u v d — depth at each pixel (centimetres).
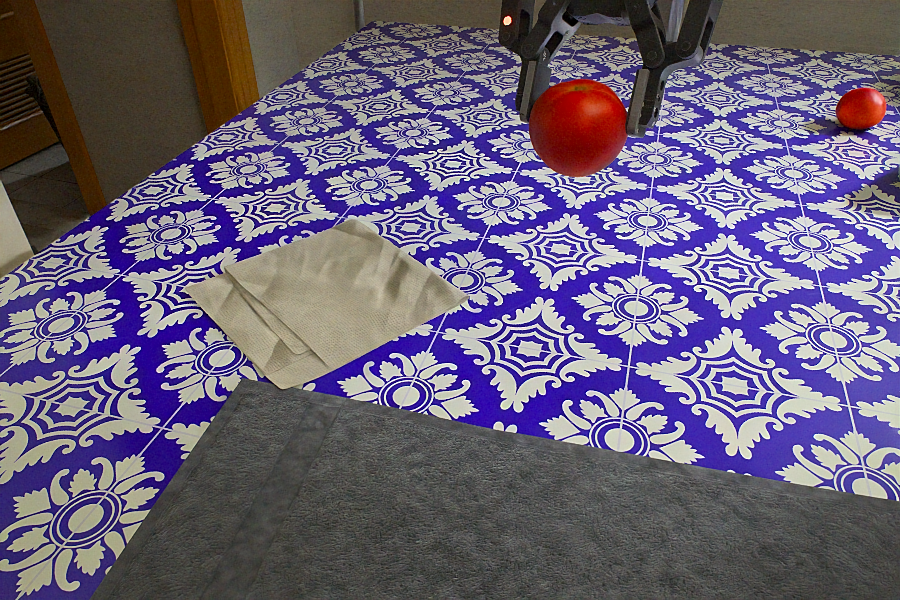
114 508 43.3
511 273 64.0
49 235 250.6
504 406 50.1
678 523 41.4
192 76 195.7
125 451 47.1
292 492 43.6
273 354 54.8
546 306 59.8
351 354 54.7
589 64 113.1
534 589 38.1
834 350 54.6
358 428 48.0
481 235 69.6
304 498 43.2
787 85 103.7
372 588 38.3
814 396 50.5
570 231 70.0
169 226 71.9
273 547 40.4
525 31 45.7
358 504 42.8
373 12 194.3
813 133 89.1
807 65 111.1
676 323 57.6
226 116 188.1
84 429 48.8
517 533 41.0
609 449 46.7
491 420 49.0
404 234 69.9
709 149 85.6
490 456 45.8
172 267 65.6
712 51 117.8
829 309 58.9
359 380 52.5
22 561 40.4
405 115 96.1
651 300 60.3
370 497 43.2
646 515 41.9
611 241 68.3
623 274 63.6
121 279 64.0
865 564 39.1
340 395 51.2
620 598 37.6
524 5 44.5
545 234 69.6
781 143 86.7
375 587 38.3
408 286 61.7
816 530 40.9
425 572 39.0
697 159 83.3
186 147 211.7
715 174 80.0
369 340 56.0
